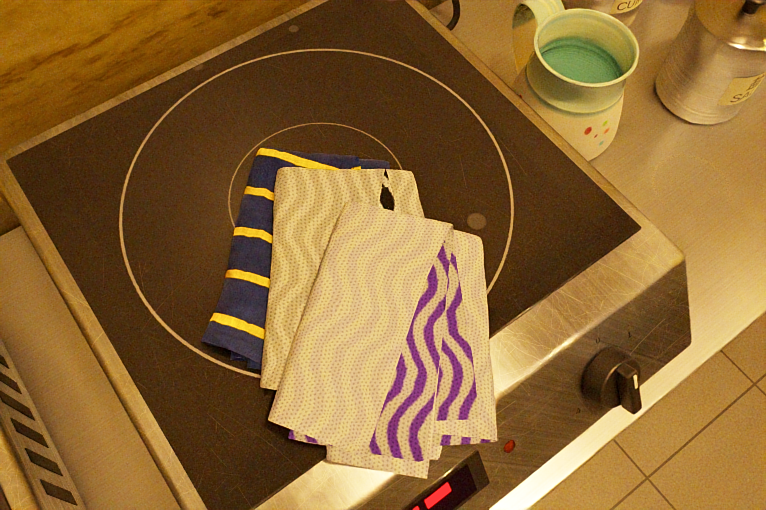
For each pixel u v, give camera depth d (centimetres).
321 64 51.1
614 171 59.7
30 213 45.2
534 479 47.4
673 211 57.8
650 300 44.1
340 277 39.3
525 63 61.0
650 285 43.5
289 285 40.0
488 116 49.0
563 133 55.2
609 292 43.0
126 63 51.5
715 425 129.7
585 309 42.4
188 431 38.3
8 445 38.3
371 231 40.9
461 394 39.1
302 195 42.6
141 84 50.5
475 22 67.9
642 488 124.2
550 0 55.4
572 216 45.2
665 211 57.8
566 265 43.5
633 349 45.2
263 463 37.5
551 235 44.5
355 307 38.8
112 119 48.5
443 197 45.8
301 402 37.1
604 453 127.1
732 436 128.8
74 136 47.8
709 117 60.9
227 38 55.8
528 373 40.5
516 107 49.5
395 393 38.5
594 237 44.5
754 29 54.1
